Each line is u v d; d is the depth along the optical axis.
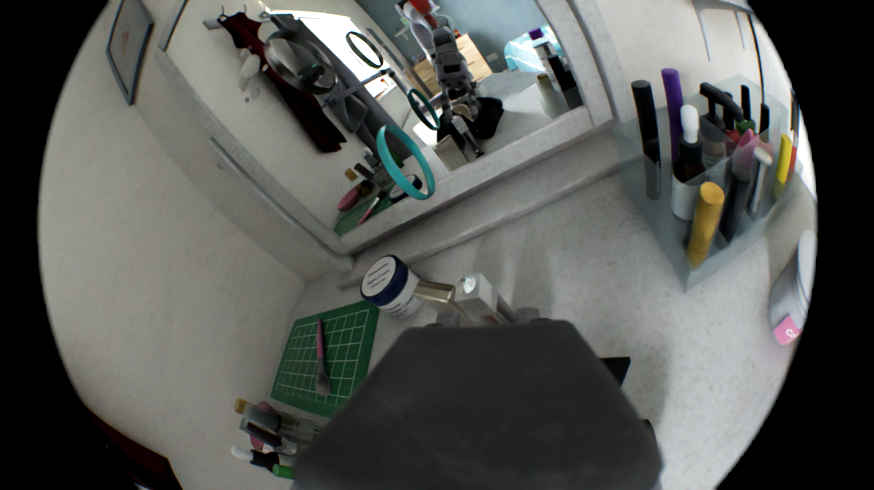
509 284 0.224
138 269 0.218
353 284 0.392
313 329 0.379
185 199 0.357
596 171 0.221
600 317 0.147
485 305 0.144
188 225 0.352
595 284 0.167
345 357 0.285
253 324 0.413
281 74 0.113
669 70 0.091
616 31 0.173
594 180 0.227
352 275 0.395
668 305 0.111
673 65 0.168
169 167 0.327
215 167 0.355
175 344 0.240
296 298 0.538
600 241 0.187
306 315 0.436
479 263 0.267
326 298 0.430
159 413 0.128
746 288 0.056
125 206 0.209
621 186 0.202
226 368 0.312
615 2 0.144
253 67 0.192
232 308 0.386
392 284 0.249
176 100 0.247
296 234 0.358
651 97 0.105
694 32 0.108
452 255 0.303
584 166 0.237
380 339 0.277
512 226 0.272
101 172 0.143
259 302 0.449
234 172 0.281
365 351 0.272
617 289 0.151
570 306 0.171
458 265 0.285
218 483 0.126
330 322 0.362
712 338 0.068
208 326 0.321
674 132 0.120
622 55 0.192
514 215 0.271
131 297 0.185
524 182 0.286
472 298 0.141
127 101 0.186
